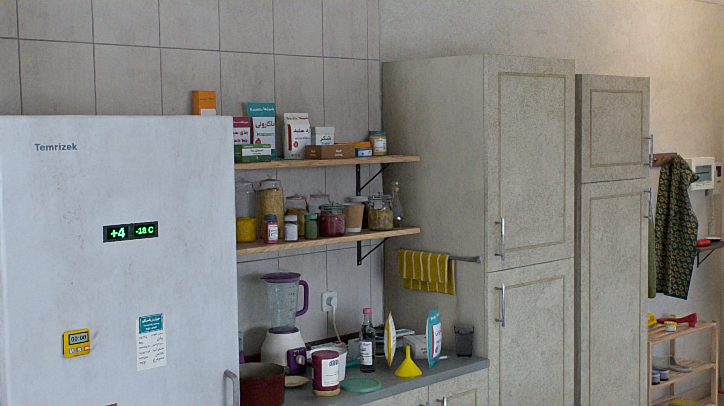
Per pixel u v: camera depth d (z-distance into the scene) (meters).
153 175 2.532
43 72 3.010
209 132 2.650
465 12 4.418
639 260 4.665
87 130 2.394
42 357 2.341
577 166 4.289
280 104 3.680
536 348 3.934
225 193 2.697
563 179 4.012
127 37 3.208
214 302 2.689
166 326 2.583
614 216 4.487
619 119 4.476
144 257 2.525
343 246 3.949
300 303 3.799
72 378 2.399
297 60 3.729
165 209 2.563
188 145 2.604
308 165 3.466
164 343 2.580
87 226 2.406
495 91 3.665
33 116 2.298
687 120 5.943
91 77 3.124
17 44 2.948
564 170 4.010
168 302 2.583
